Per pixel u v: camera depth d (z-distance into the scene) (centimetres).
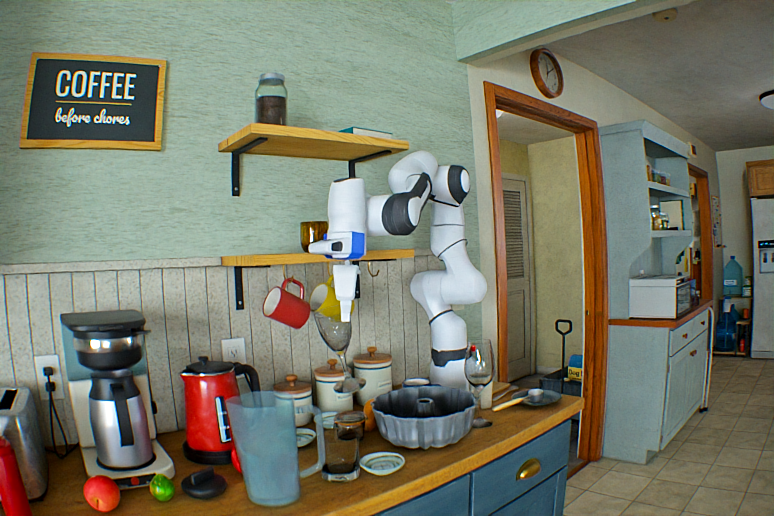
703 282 463.5
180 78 124.0
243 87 136.3
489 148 203.8
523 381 472.5
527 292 492.6
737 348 450.2
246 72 136.9
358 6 163.7
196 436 100.0
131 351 86.6
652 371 247.8
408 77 177.1
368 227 115.6
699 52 222.0
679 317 247.1
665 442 243.0
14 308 93.6
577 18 148.7
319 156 148.1
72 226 105.3
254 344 135.2
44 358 97.3
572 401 132.4
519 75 223.0
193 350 123.7
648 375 249.7
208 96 129.4
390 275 166.9
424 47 183.3
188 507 77.5
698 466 224.6
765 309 399.6
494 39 178.5
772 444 218.4
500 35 176.0
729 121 361.2
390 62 171.9
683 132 406.1
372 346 161.1
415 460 102.1
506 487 114.2
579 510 210.3
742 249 483.9
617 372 266.5
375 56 167.7
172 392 119.9
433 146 183.4
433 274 155.9
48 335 99.0
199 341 125.0
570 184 464.8
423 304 156.7
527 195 496.8
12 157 94.6
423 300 156.0
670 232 278.0
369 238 163.2
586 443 269.7
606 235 269.2
